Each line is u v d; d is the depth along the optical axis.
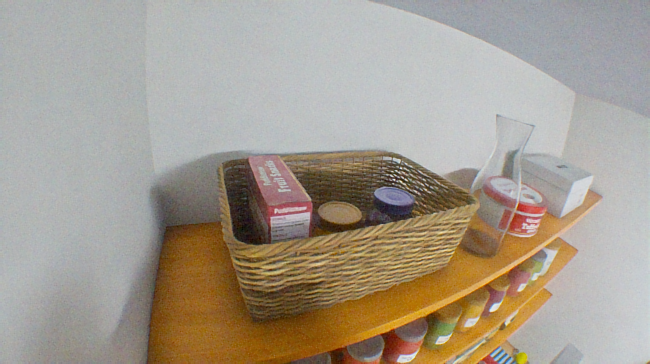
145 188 0.344
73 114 0.142
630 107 0.545
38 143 0.100
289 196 0.283
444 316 0.504
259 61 0.403
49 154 0.112
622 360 0.527
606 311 0.698
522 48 0.484
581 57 0.344
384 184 0.556
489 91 0.619
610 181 0.744
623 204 0.678
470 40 0.532
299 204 0.274
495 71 0.601
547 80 0.723
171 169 0.418
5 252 0.064
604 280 0.743
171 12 0.318
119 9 0.201
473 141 0.667
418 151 0.602
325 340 0.277
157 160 0.403
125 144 0.265
